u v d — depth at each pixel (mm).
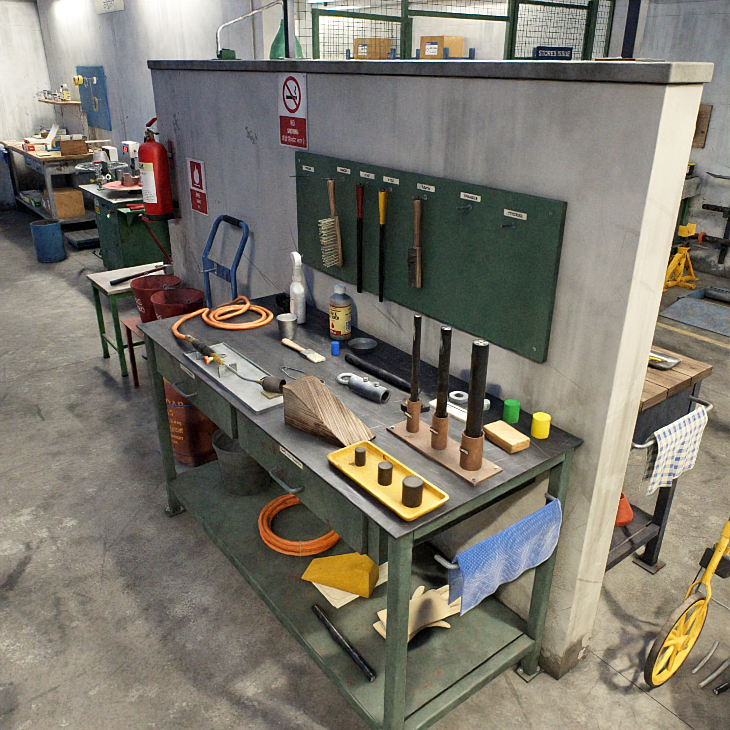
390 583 1455
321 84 2227
